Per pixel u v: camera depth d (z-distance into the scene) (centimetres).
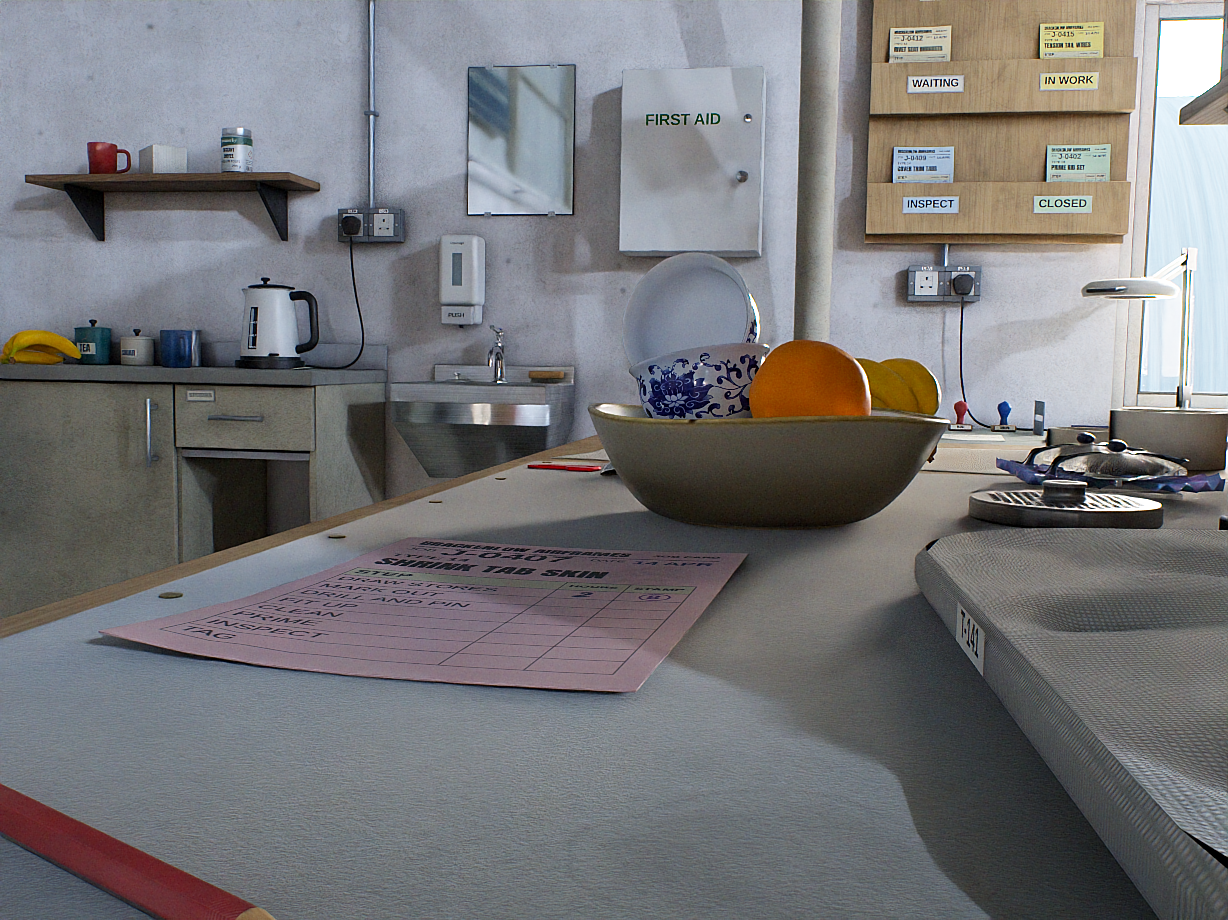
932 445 59.8
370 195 332.6
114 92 346.8
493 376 332.9
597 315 328.0
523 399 296.5
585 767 24.1
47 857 18.8
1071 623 33.1
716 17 315.8
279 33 336.7
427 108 331.3
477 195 330.0
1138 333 309.8
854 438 55.4
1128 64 289.5
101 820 20.9
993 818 21.8
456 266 323.8
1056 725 23.0
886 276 313.9
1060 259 306.2
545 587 42.5
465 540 54.0
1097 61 290.6
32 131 352.2
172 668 31.1
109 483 302.1
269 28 337.1
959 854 20.1
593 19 321.4
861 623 38.1
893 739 26.3
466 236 323.1
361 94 334.1
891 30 302.3
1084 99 291.9
